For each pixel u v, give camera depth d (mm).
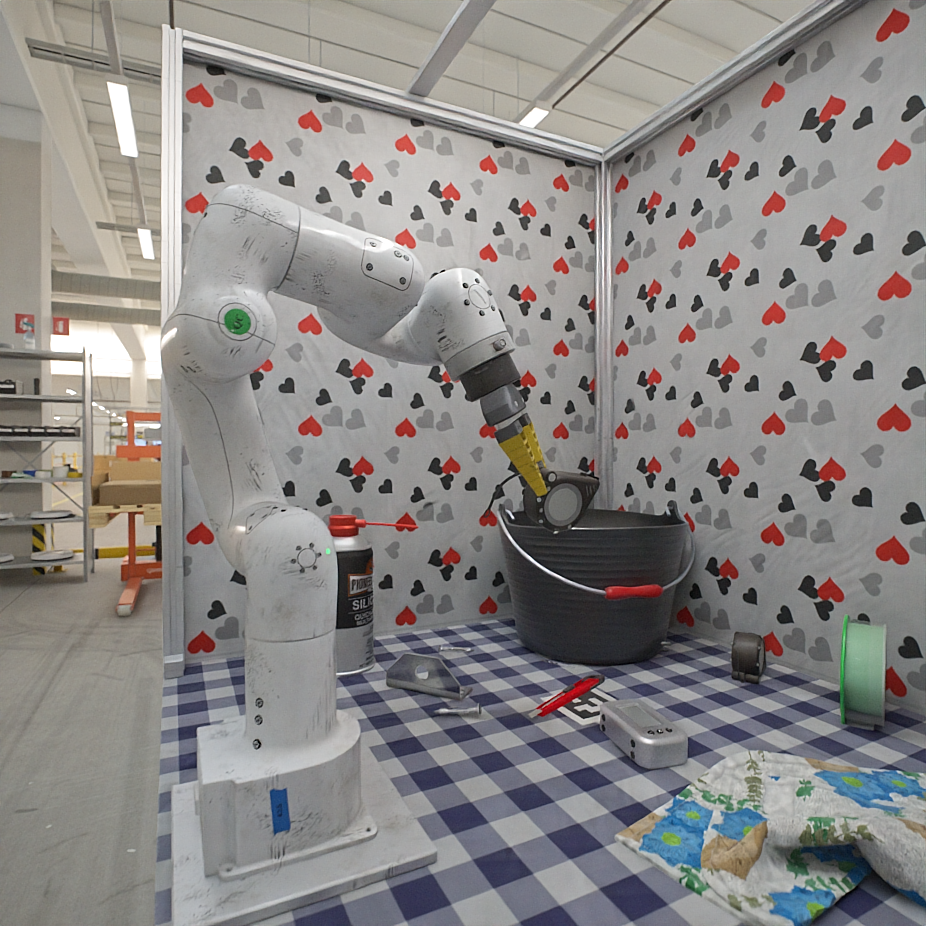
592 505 1304
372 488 1079
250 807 455
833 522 858
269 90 989
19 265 5483
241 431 590
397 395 1098
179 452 909
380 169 1078
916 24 750
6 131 5420
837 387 851
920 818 501
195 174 941
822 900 425
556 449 1259
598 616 916
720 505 1038
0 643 3563
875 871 470
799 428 904
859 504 824
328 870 460
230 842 458
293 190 1009
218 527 581
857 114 820
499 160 1189
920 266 753
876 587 804
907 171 764
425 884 460
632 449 1237
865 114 810
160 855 491
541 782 605
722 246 1029
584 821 540
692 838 509
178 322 459
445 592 1147
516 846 506
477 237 1169
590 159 1260
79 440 5245
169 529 905
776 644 941
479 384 606
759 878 450
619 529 888
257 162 982
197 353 458
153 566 5190
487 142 1176
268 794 461
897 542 780
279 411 1004
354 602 900
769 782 576
